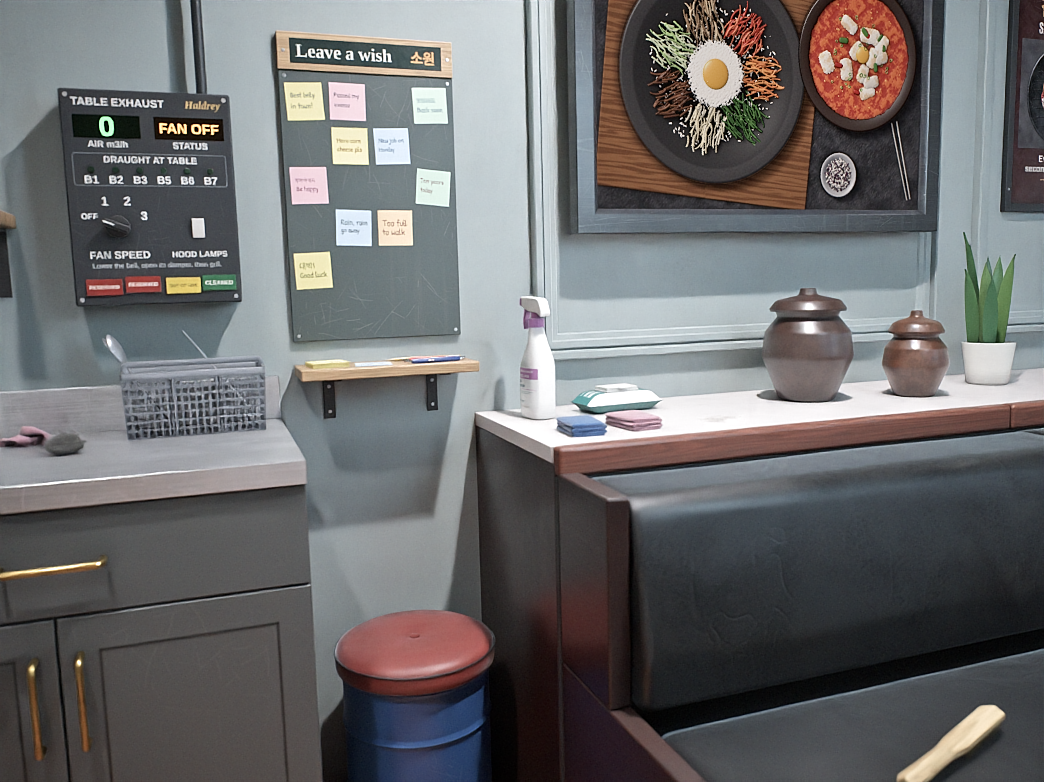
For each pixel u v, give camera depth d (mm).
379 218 1882
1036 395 2053
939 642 1577
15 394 1679
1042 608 1656
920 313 2071
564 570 1553
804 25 2123
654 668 1374
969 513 1604
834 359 1976
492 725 2049
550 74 1985
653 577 1382
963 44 2381
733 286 2217
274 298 1839
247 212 1802
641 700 1393
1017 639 1762
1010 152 2456
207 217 1698
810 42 2134
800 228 2163
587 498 1435
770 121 2120
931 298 2421
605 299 2099
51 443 1479
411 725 1660
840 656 1501
